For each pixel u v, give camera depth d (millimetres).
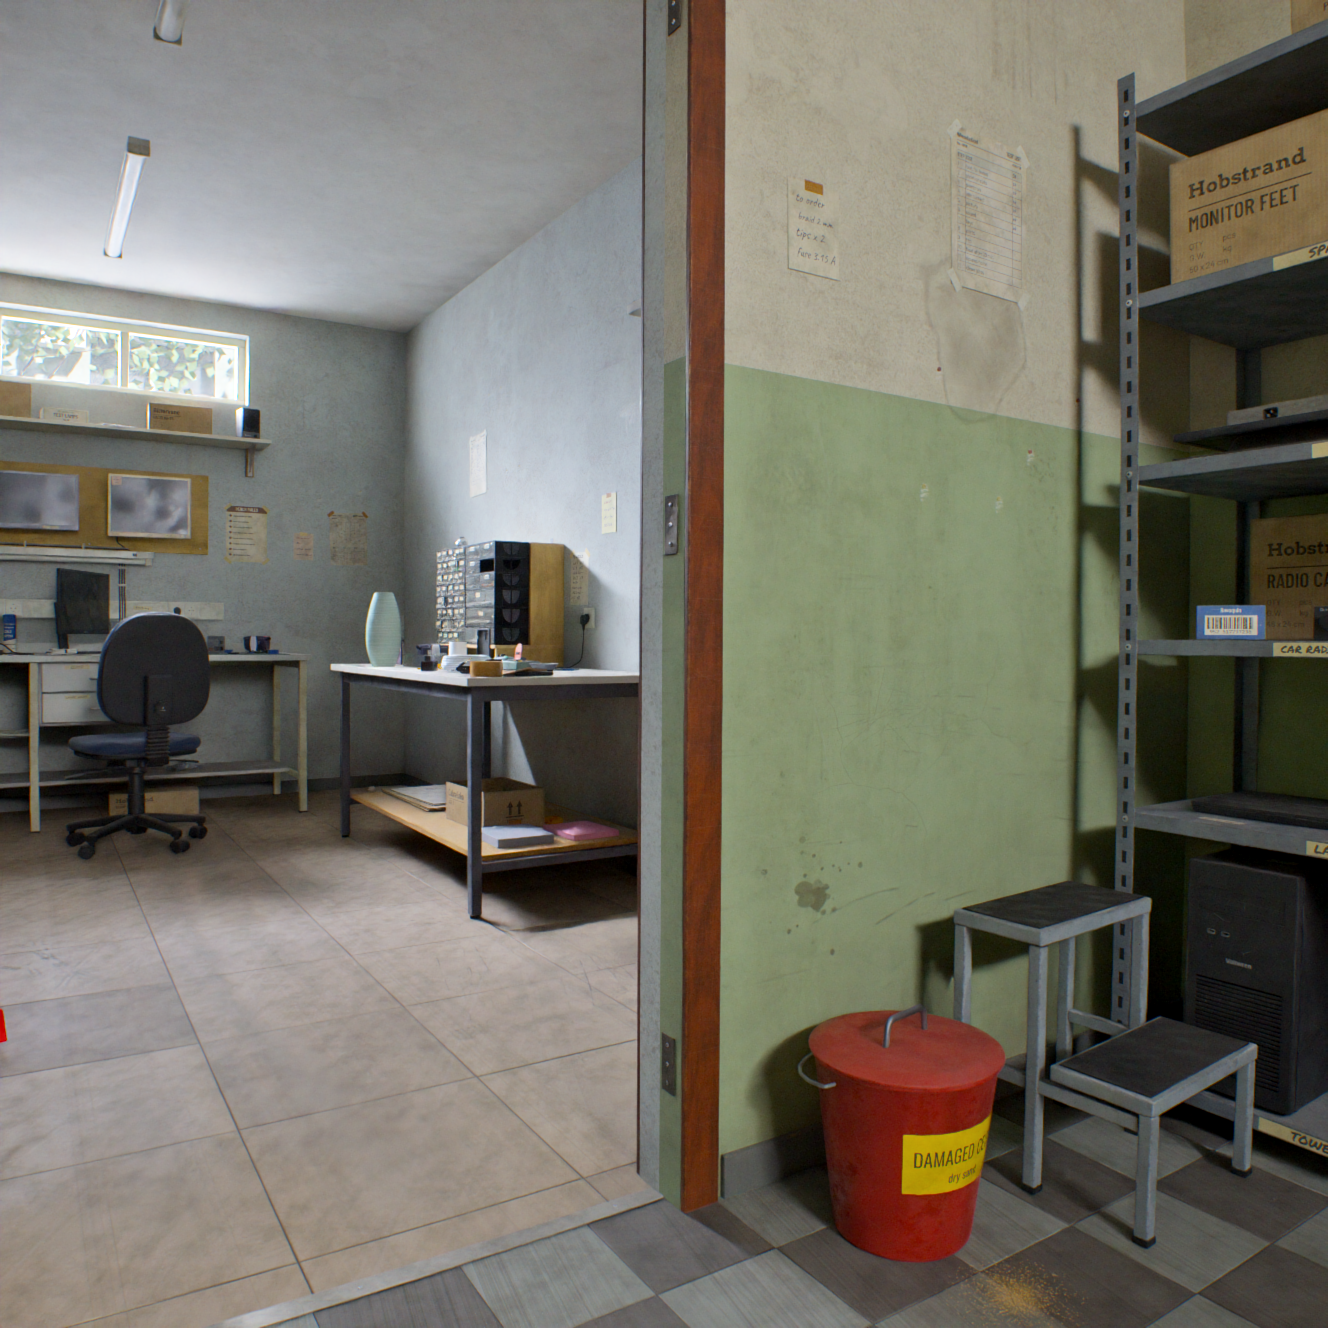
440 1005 2415
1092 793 2080
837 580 1695
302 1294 1325
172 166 3777
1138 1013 1771
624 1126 1821
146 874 3677
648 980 1620
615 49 3030
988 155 1882
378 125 3491
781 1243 1459
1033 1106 1585
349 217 4282
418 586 5768
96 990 2463
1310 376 2037
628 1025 2302
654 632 1602
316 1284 1347
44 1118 1796
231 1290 1328
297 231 4428
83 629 4775
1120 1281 1357
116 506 5019
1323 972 1702
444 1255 1417
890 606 1762
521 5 2807
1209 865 1763
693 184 1516
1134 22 2140
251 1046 2149
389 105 3356
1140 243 2151
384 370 5899
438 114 3419
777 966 1640
